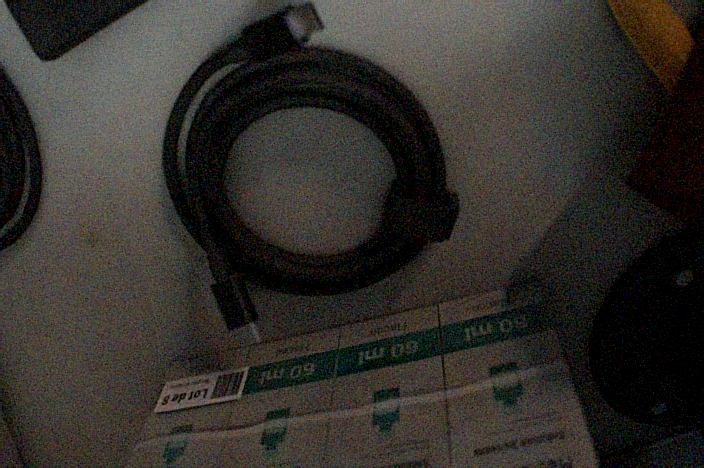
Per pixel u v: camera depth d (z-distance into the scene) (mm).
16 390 249
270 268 196
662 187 137
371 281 202
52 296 219
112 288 215
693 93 140
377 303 212
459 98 174
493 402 163
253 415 190
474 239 197
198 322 221
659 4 144
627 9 146
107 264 210
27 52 171
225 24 166
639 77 167
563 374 163
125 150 187
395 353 195
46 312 224
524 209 191
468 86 172
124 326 224
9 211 196
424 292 209
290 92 175
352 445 166
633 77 167
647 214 189
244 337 189
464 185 188
